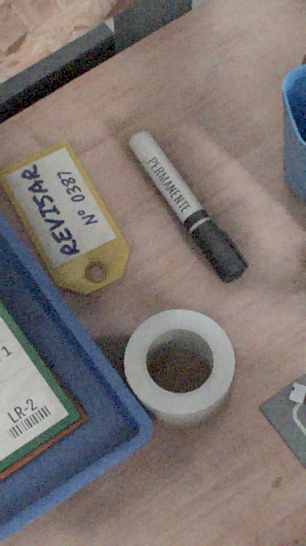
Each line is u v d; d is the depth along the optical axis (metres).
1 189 0.809
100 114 0.829
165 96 0.834
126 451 0.708
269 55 0.845
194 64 0.843
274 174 0.811
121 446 0.709
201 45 0.848
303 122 0.788
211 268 0.787
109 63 0.844
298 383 0.756
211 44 0.849
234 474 0.738
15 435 0.733
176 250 0.792
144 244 0.794
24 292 0.778
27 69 1.078
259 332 0.771
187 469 0.739
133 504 0.732
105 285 0.783
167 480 0.737
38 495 0.730
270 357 0.765
